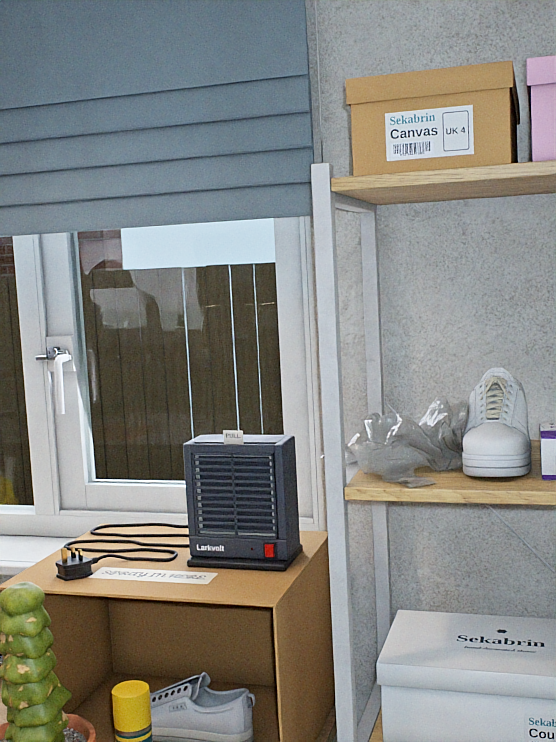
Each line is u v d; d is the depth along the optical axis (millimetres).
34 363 1965
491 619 1439
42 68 1650
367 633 1651
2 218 1738
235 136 1574
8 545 1960
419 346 1562
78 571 1414
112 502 1967
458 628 1410
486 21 1468
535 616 1560
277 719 1538
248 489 1413
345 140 1556
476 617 1450
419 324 1557
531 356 1510
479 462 1221
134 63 1598
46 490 1995
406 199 1409
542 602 1553
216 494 1429
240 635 1667
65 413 1974
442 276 1536
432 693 1288
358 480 1267
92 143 1653
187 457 1436
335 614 1258
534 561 1549
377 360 1528
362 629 1653
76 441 1975
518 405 1323
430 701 1291
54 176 1689
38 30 1644
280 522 1404
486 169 1130
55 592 1366
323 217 1196
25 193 1711
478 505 1565
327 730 1502
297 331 1802
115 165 1651
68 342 1933
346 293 1587
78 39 1623
